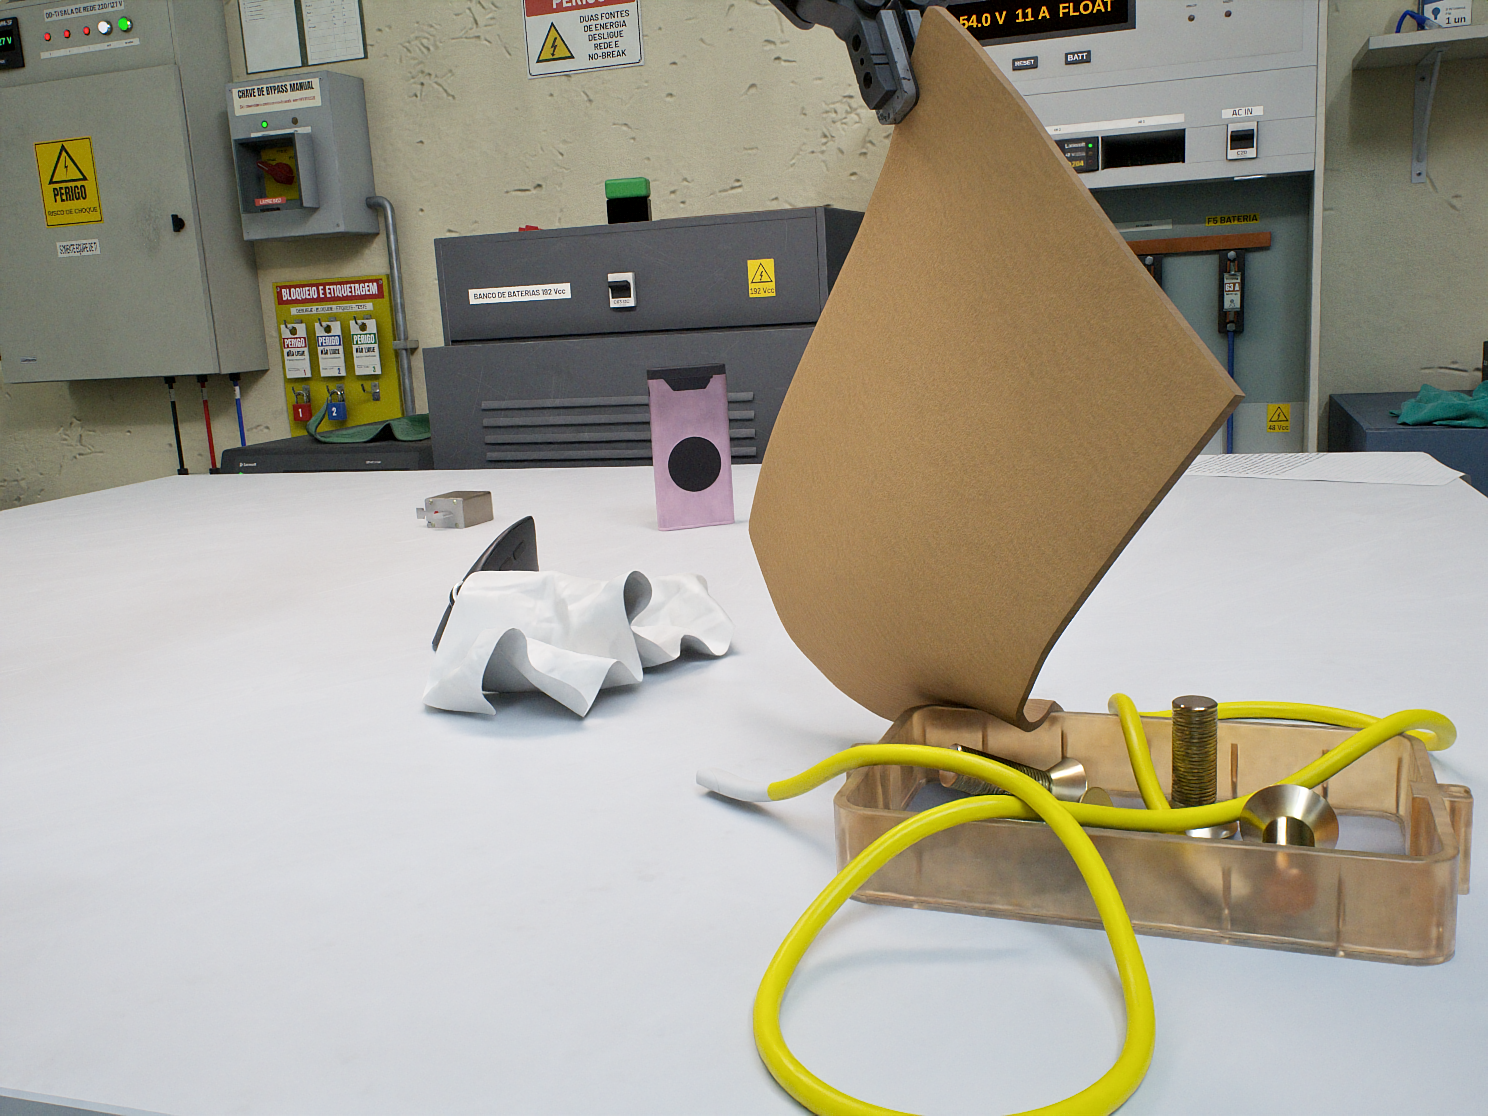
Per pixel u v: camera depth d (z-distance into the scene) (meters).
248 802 0.575
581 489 1.498
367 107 2.622
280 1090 0.357
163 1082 0.365
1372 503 1.123
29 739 0.685
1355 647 0.708
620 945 0.427
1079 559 0.405
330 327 2.714
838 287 0.566
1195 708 0.471
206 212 2.636
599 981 0.405
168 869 0.509
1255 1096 0.330
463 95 2.551
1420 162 2.056
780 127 2.367
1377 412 1.865
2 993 0.420
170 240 2.633
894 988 0.391
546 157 2.522
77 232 2.702
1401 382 2.130
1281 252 1.825
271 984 0.415
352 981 0.414
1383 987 0.376
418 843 0.519
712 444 1.192
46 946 0.450
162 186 2.613
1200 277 1.865
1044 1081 0.341
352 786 0.587
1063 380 0.414
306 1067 0.368
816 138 2.351
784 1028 0.373
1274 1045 0.351
